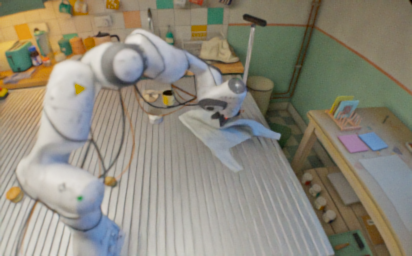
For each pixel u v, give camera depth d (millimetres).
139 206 828
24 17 1713
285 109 2760
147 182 911
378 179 898
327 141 1131
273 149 1052
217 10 1895
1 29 1736
